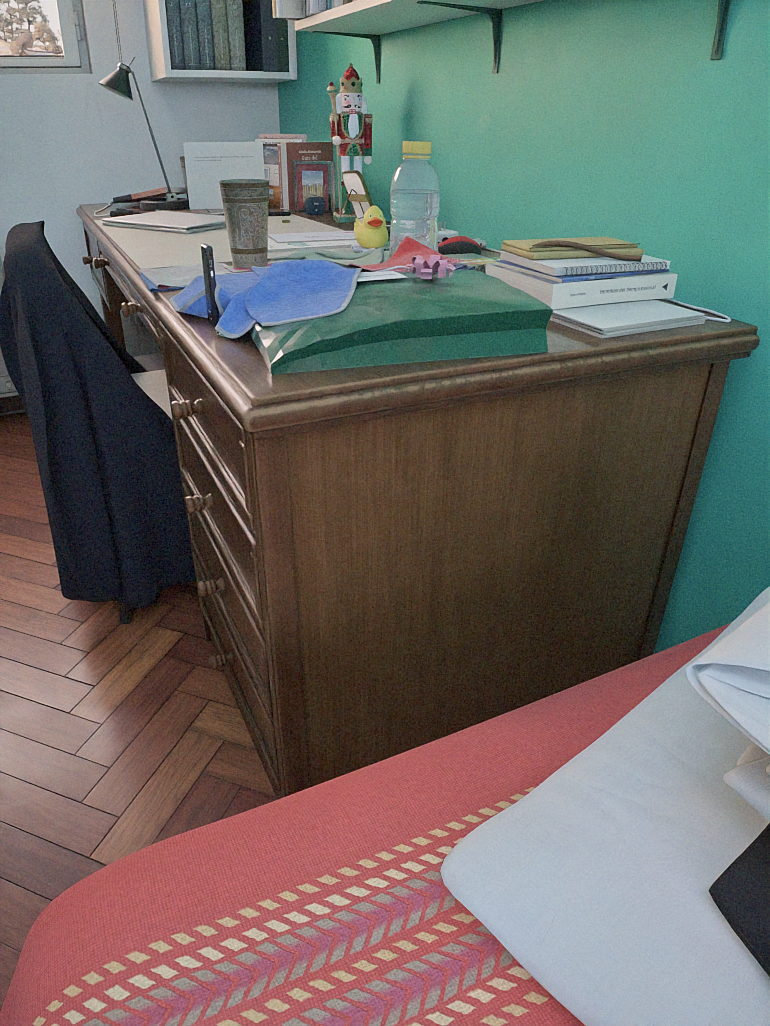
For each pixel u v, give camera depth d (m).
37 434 1.172
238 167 2.077
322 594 0.858
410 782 0.512
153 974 0.384
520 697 1.149
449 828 0.473
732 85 0.932
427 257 1.139
